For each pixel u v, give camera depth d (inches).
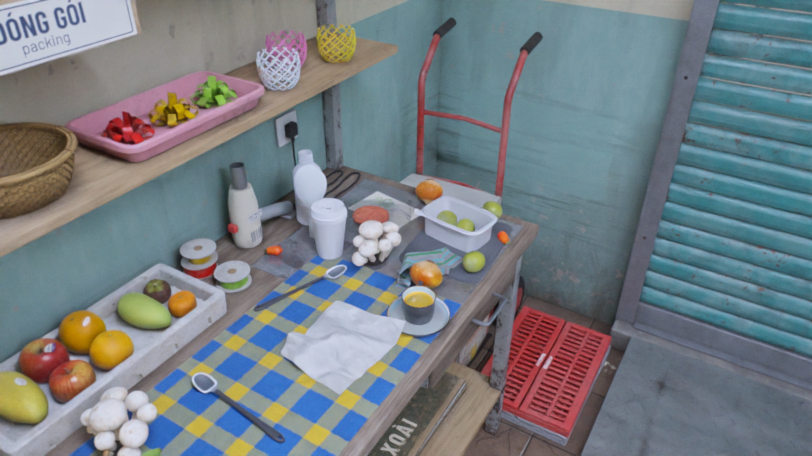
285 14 66.08
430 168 107.17
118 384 48.61
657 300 96.10
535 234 69.27
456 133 103.55
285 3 65.62
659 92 83.95
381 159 92.02
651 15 80.13
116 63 51.00
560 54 88.49
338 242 63.06
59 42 36.68
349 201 73.45
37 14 35.18
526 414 86.44
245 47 62.56
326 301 58.57
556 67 89.65
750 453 81.40
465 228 65.47
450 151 105.83
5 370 48.73
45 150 44.28
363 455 45.67
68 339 50.14
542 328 99.93
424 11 90.37
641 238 91.80
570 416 85.42
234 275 59.74
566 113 92.06
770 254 84.27
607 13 82.75
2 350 49.76
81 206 41.01
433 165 107.85
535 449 84.77
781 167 78.75
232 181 62.28
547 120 94.12
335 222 61.22
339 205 62.29
